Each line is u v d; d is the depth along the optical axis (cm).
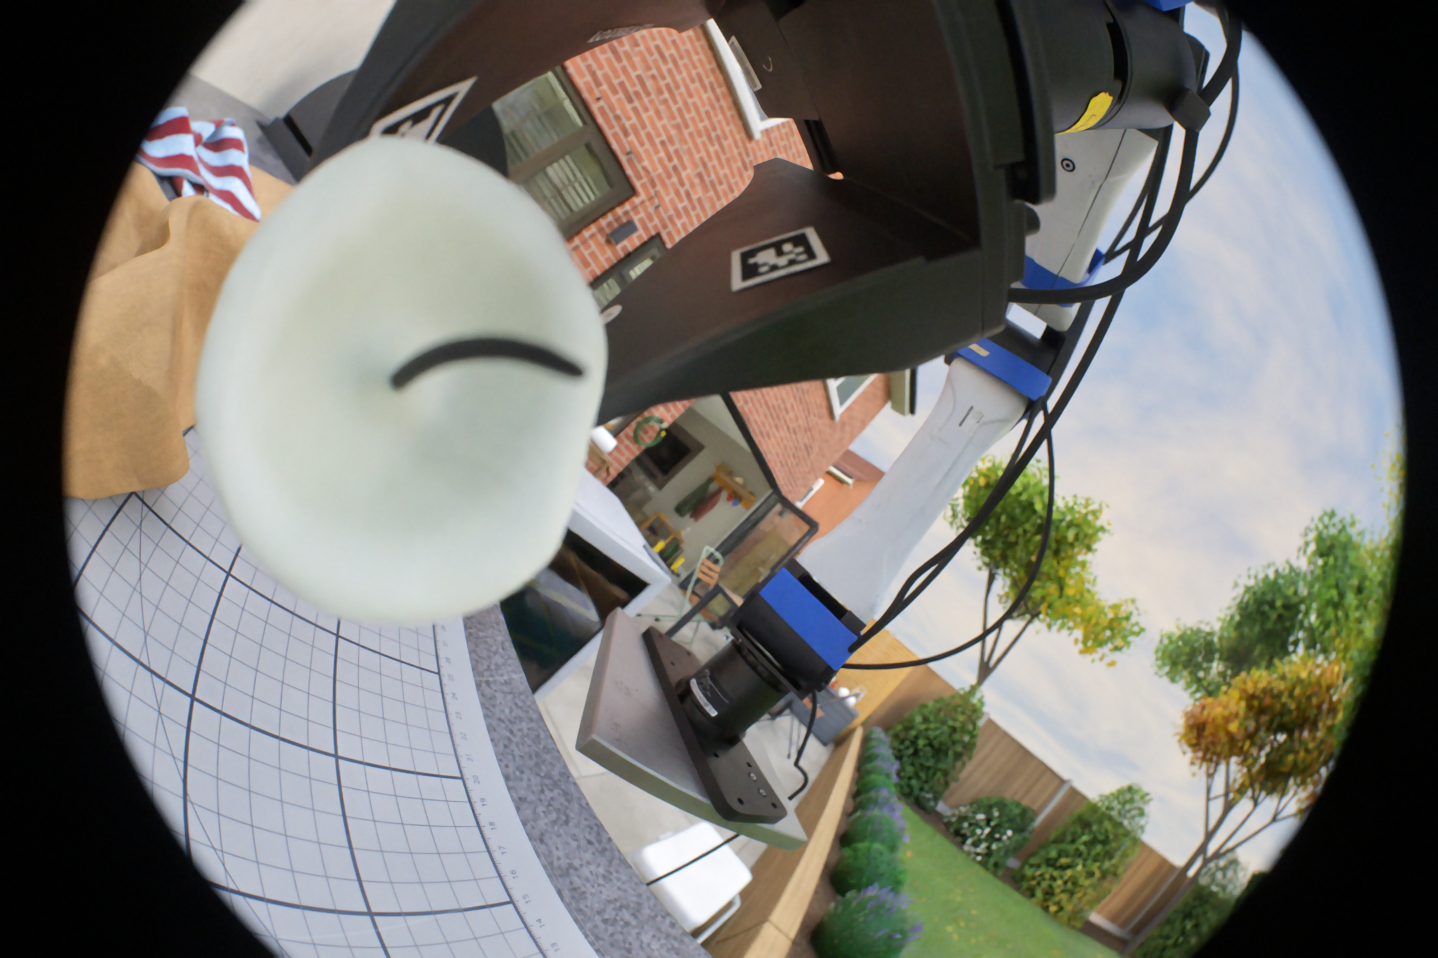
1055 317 19.6
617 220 226.6
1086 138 7.5
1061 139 8.7
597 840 10.2
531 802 9.8
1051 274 16.8
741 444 688.1
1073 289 7.7
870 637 19.3
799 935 45.5
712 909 47.0
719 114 215.0
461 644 14.2
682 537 628.2
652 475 708.1
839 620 22.8
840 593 22.5
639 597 90.2
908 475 23.0
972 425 22.2
